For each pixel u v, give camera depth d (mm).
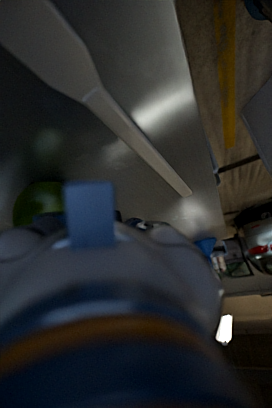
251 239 3369
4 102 108
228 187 2614
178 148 174
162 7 81
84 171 184
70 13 78
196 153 186
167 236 84
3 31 76
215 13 798
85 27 83
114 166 184
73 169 178
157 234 86
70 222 54
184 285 59
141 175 208
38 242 71
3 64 91
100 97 107
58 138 140
